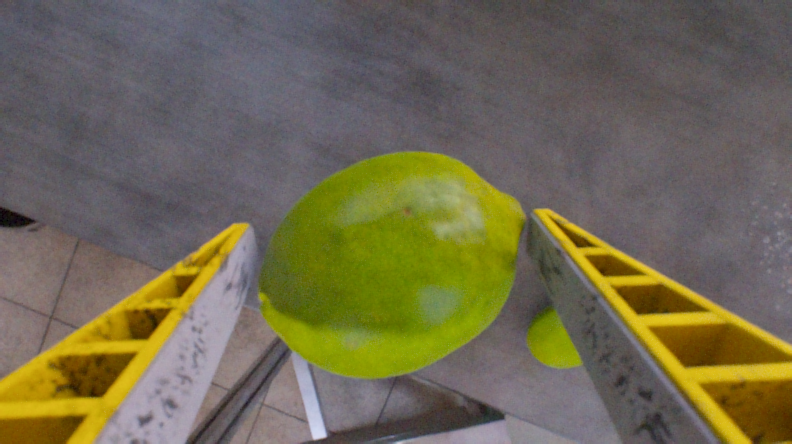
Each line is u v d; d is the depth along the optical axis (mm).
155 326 85
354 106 430
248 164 436
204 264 104
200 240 443
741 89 421
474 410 550
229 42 427
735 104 423
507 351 445
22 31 431
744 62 419
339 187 107
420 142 431
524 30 421
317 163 435
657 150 427
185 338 79
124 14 427
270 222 440
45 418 60
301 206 110
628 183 430
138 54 430
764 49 418
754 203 429
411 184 102
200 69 430
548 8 419
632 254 435
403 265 95
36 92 435
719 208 430
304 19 424
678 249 434
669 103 424
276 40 426
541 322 403
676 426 59
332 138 433
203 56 429
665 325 72
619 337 73
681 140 426
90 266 1319
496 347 445
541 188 432
